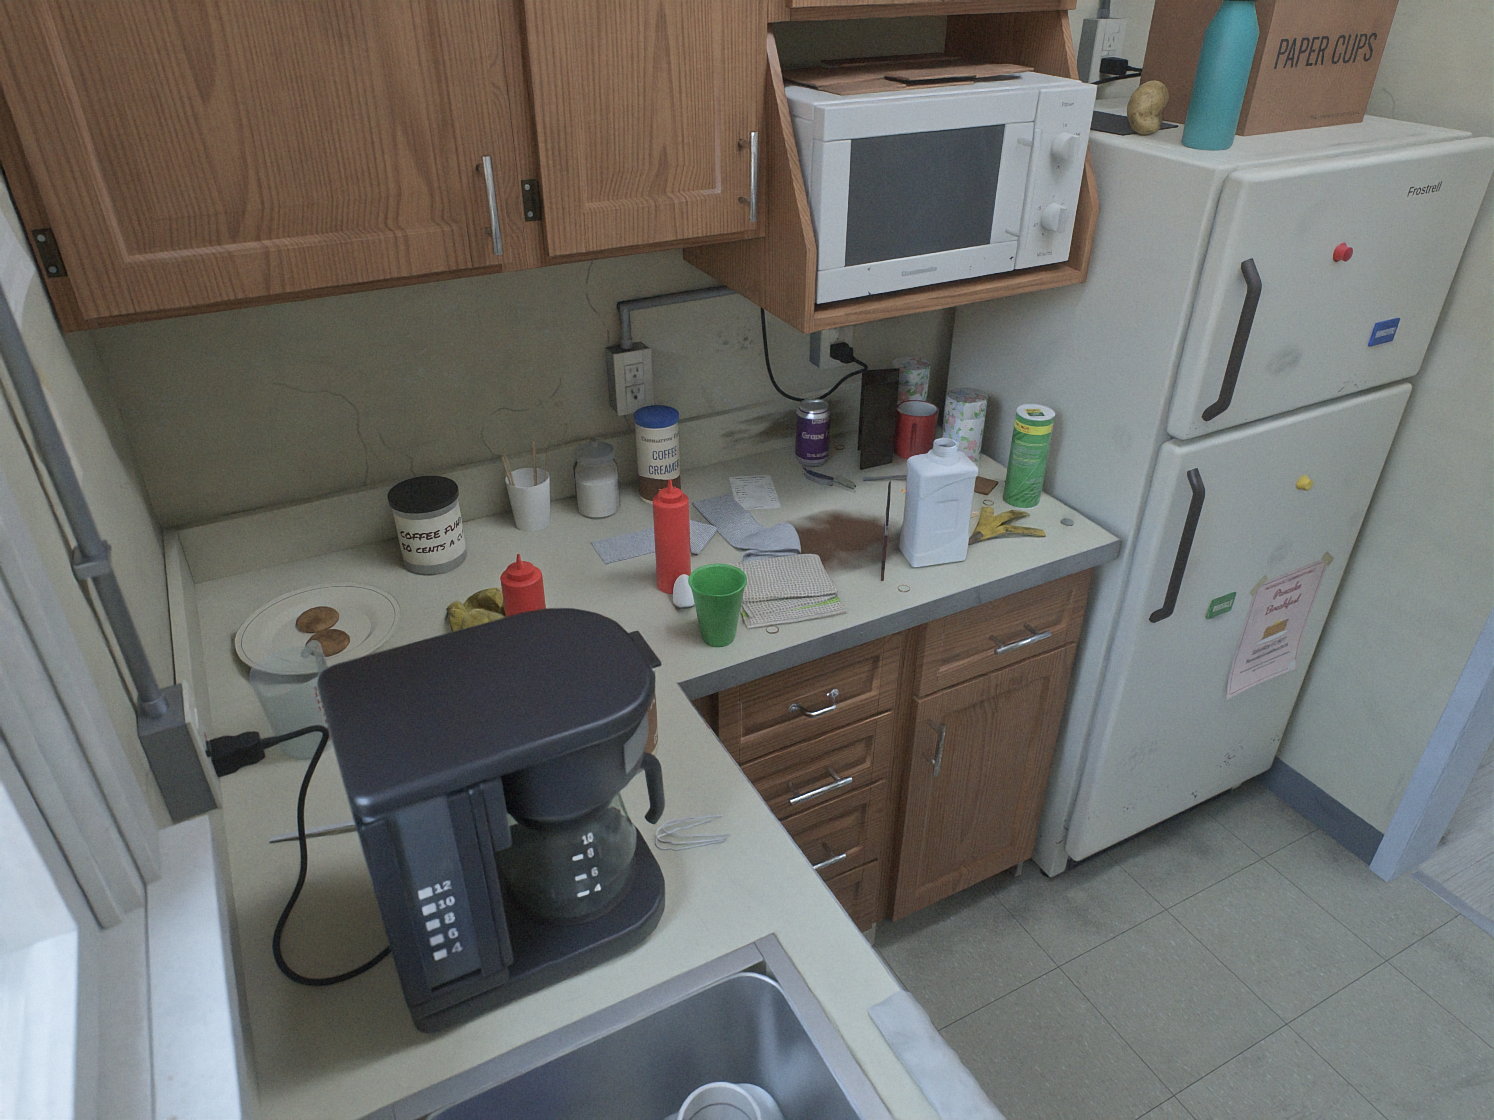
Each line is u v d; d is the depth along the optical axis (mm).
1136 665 1903
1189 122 1567
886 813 1904
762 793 1676
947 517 1651
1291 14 1587
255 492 1635
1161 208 1569
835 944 1075
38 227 1094
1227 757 2270
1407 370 1859
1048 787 2188
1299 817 2451
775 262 1501
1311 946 2145
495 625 1010
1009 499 1864
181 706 986
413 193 1236
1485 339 1843
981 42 1749
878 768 1791
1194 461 1684
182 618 1390
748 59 1350
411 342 1638
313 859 1167
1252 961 2114
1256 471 1784
